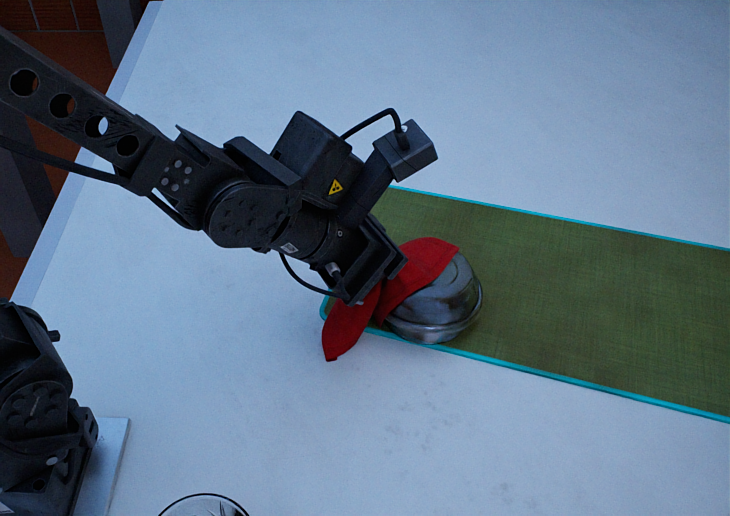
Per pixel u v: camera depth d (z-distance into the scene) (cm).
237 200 50.8
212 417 67.9
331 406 68.1
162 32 127.1
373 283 65.6
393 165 57.2
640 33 117.9
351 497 61.3
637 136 97.2
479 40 119.0
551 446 63.9
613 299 75.6
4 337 48.1
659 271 78.2
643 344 71.1
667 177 90.5
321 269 65.7
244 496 61.9
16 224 205.7
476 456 63.5
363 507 60.6
